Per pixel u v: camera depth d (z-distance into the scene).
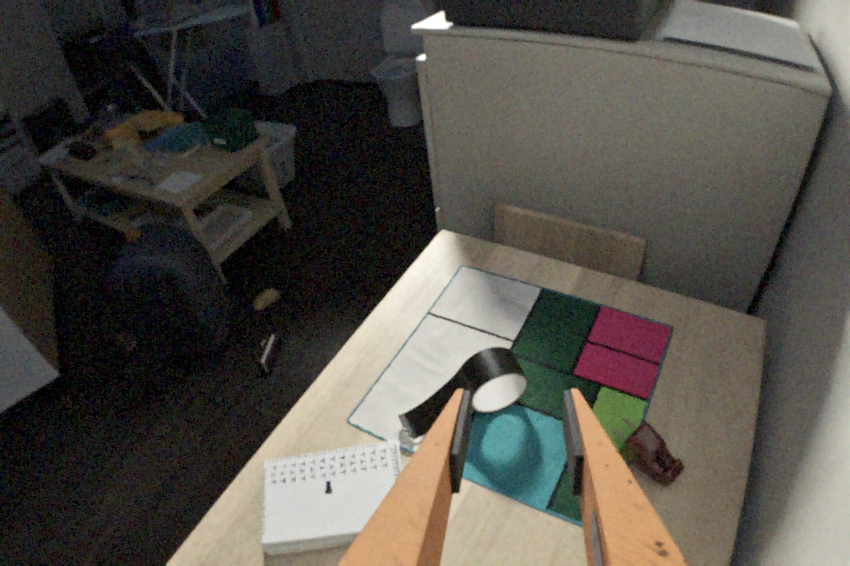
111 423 1.444
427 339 0.619
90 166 1.911
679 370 0.542
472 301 0.658
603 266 0.805
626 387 0.535
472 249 0.736
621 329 0.596
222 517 0.467
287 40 3.334
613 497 0.084
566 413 0.126
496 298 0.657
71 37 3.594
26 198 2.872
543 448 0.495
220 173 1.666
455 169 0.855
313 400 0.569
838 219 0.422
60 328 1.816
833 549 0.235
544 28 0.617
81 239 2.318
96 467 1.322
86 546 1.129
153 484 1.276
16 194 2.947
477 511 0.454
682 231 0.706
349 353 0.616
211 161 1.721
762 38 0.571
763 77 0.500
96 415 1.472
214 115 1.744
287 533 0.421
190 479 1.286
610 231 0.770
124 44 1.967
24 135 3.152
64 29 3.482
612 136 0.666
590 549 0.088
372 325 0.646
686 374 0.537
